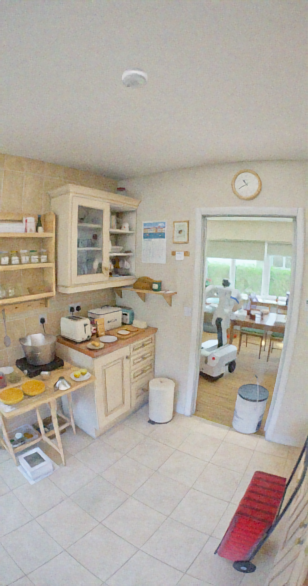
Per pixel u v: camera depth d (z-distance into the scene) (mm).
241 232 5364
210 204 2104
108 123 1323
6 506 1127
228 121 1226
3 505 1126
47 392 1545
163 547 1007
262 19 405
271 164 1724
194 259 2253
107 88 938
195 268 2258
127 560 901
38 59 633
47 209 2011
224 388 3068
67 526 1104
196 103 1070
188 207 2234
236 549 787
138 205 2552
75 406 2178
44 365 1809
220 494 1433
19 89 812
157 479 1627
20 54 569
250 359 3954
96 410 1986
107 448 1971
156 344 2644
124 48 649
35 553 826
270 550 857
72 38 553
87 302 2550
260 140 1406
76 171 2196
